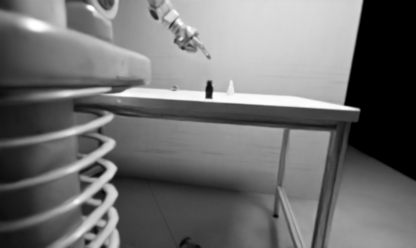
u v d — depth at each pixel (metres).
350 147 3.127
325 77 1.410
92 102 0.657
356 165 2.373
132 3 1.539
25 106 0.260
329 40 1.364
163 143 1.711
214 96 0.825
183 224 1.240
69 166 0.270
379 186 1.867
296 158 1.547
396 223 1.346
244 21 1.430
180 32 0.843
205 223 1.258
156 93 0.844
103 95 0.646
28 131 0.266
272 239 1.151
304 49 1.399
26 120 0.263
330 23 1.345
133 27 1.571
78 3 0.370
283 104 0.581
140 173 1.804
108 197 0.369
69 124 0.320
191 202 1.474
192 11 1.477
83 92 0.270
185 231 1.182
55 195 0.305
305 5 1.350
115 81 0.348
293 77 1.444
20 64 0.200
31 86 0.222
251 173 1.630
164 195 1.549
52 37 0.225
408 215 1.441
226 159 1.643
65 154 0.316
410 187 1.877
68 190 0.328
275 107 0.563
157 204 1.430
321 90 1.429
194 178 1.723
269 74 1.468
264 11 1.397
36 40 0.209
